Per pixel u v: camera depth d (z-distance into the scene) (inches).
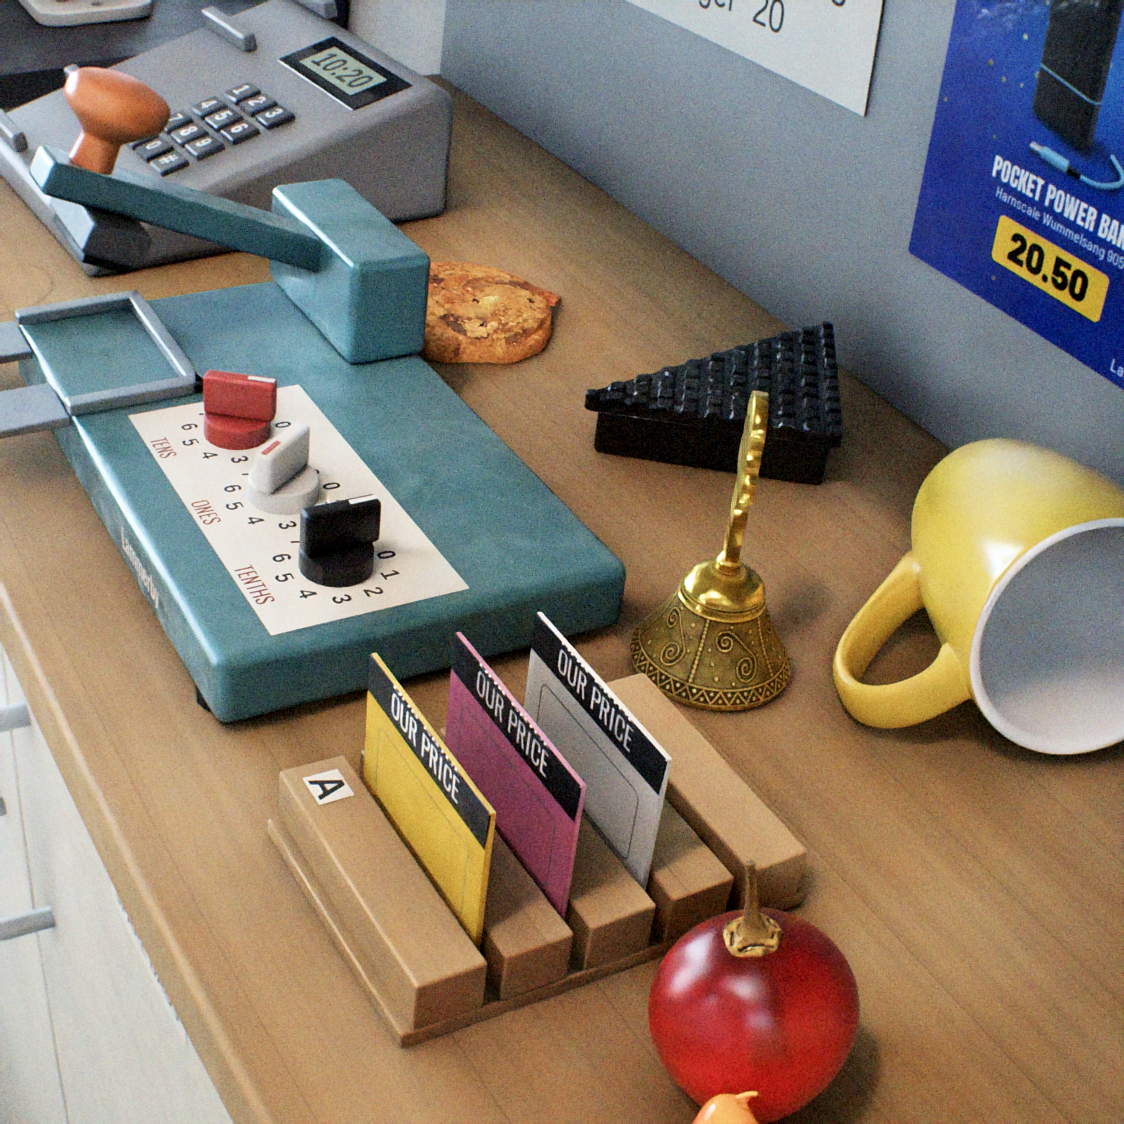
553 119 38.37
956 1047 17.93
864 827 20.84
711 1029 15.51
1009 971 18.97
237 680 20.52
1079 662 23.47
